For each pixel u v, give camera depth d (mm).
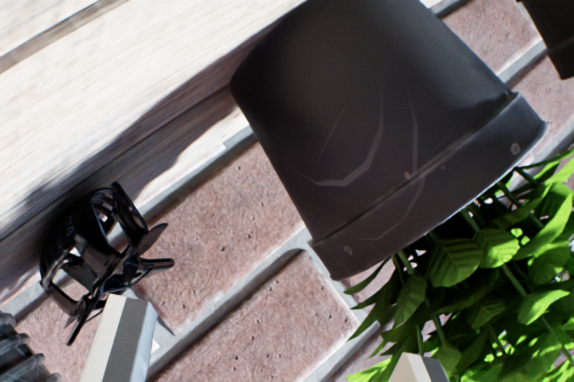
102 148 223
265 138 265
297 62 232
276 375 407
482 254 235
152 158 297
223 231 404
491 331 255
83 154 213
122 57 159
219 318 401
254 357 403
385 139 228
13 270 294
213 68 228
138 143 259
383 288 305
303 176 255
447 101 224
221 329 398
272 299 410
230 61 235
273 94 244
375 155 231
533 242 242
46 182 211
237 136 415
